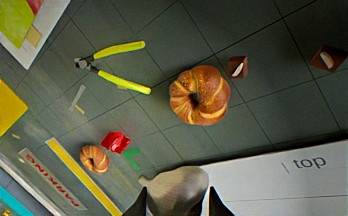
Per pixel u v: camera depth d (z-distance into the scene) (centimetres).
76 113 84.0
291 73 43.8
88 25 58.2
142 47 52.7
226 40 45.5
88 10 55.5
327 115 45.4
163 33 50.5
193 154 69.3
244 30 43.0
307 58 41.1
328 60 37.6
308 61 41.3
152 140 74.0
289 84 45.1
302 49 40.7
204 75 48.2
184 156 71.7
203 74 48.3
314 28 38.1
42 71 78.1
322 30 37.8
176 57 52.5
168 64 54.6
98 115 78.8
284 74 44.4
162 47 52.6
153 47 53.7
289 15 38.6
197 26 46.3
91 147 89.0
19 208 141.5
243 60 44.1
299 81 44.0
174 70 54.8
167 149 73.3
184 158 72.2
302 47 40.5
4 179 139.5
